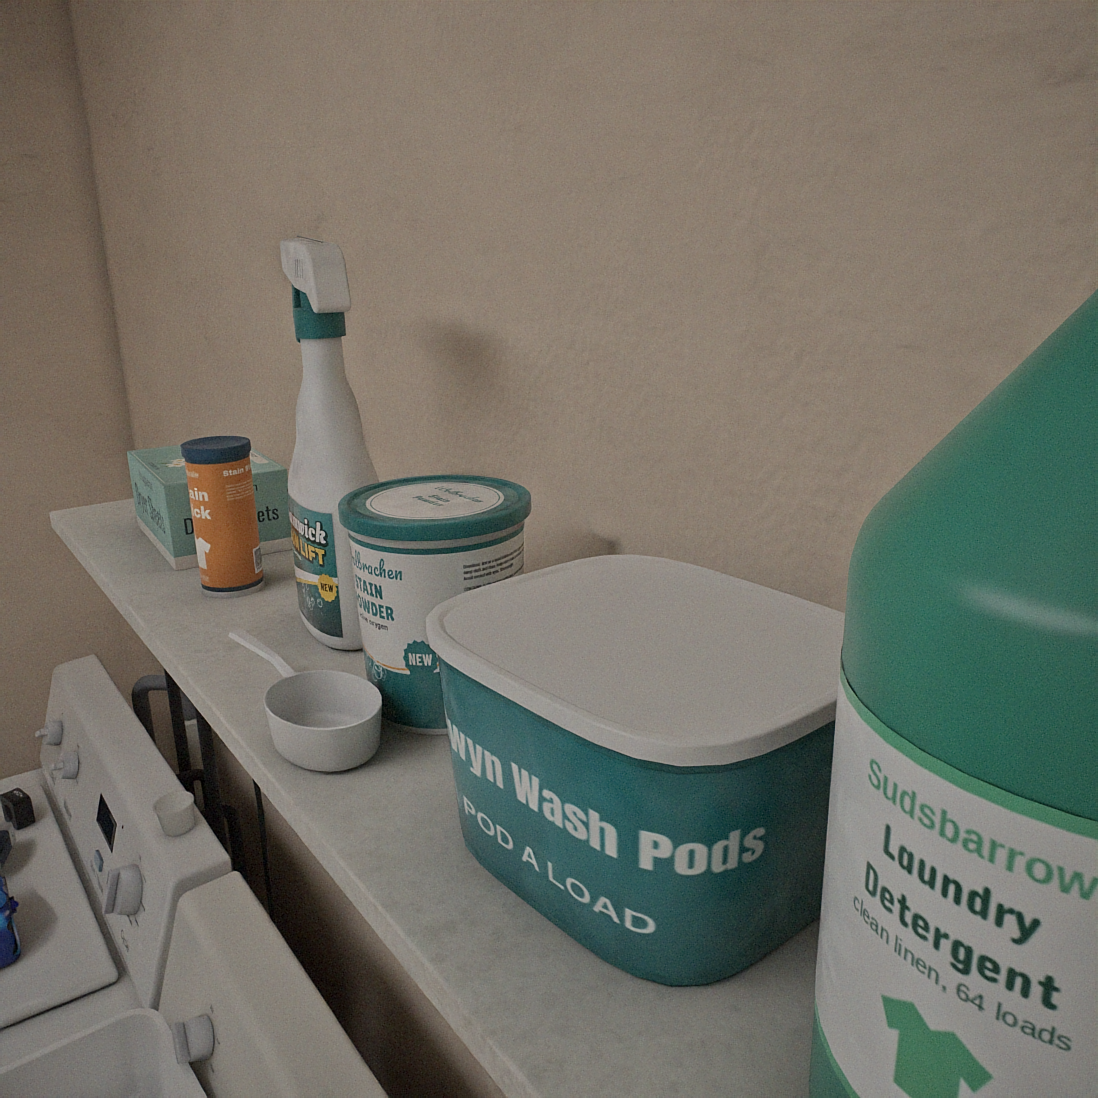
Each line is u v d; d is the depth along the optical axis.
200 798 1.631
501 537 0.547
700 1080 0.340
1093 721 0.200
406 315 0.817
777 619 0.440
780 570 0.527
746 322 0.513
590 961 0.395
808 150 0.461
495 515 0.536
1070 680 0.201
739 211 0.502
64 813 1.465
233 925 0.997
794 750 0.361
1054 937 0.216
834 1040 0.287
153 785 1.251
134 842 1.185
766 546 0.532
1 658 1.711
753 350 0.512
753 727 0.345
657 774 0.346
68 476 1.701
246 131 1.029
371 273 0.855
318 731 0.520
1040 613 0.206
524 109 0.633
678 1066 0.345
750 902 0.375
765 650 0.409
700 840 0.354
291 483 0.692
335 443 0.656
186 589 0.811
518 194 0.656
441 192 0.735
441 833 0.480
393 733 0.575
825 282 0.467
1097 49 0.352
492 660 0.405
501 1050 0.354
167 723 1.907
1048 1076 0.225
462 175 0.707
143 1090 1.011
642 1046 0.354
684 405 0.563
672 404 0.571
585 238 0.607
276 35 0.922
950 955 0.236
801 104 0.459
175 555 0.850
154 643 0.719
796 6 0.451
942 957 0.238
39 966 1.166
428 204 0.754
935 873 0.235
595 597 0.470
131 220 1.471
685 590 0.477
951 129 0.402
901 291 0.435
